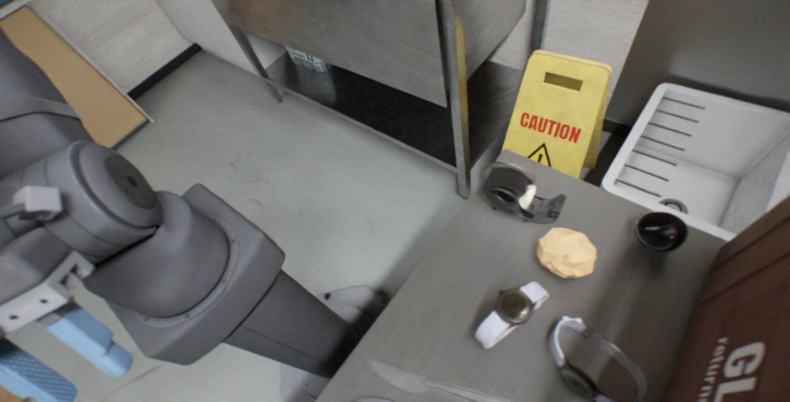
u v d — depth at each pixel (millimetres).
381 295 1337
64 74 1819
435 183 1558
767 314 230
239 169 1848
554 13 1294
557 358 337
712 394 242
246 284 535
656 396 320
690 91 1161
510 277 404
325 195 1644
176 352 498
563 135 1066
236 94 2208
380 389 369
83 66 1860
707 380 258
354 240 1487
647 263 382
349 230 1518
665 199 1281
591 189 441
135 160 2061
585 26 1259
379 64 1119
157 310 467
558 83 1059
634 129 1127
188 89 2347
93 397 1348
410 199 1539
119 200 370
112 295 436
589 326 361
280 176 1764
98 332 292
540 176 465
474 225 447
